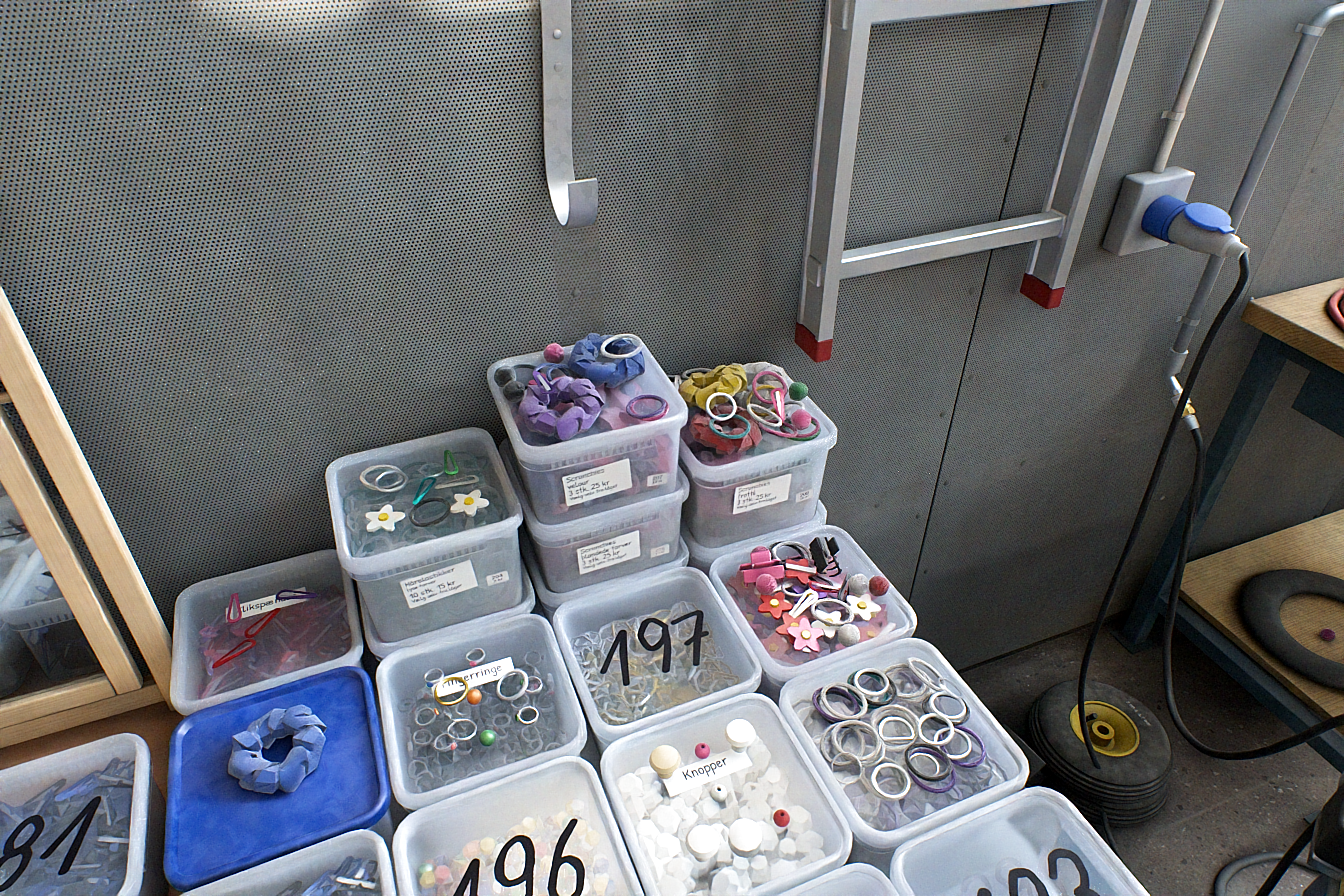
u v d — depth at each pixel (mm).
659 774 853
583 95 924
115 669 991
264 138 836
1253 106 1307
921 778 835
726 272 1121
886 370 1335
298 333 956
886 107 1072
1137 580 2053
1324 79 1331
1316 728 1305
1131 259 1400
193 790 846
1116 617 2127
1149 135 1262
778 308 1187
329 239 911
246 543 1084
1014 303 1357
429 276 975
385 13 814
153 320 893
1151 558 2016
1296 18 1240
